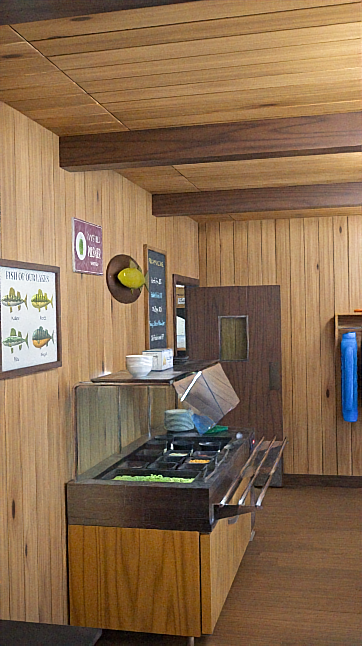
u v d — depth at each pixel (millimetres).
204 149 3396
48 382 3394
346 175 4741
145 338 5071
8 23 1817
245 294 6784
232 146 3364
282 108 3154
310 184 5042
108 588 3512
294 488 6749
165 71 2645
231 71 2661
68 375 3643
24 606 3099
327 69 2660
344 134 3242
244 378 6797
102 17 2158
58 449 3499
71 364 3686
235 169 4467
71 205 3724
